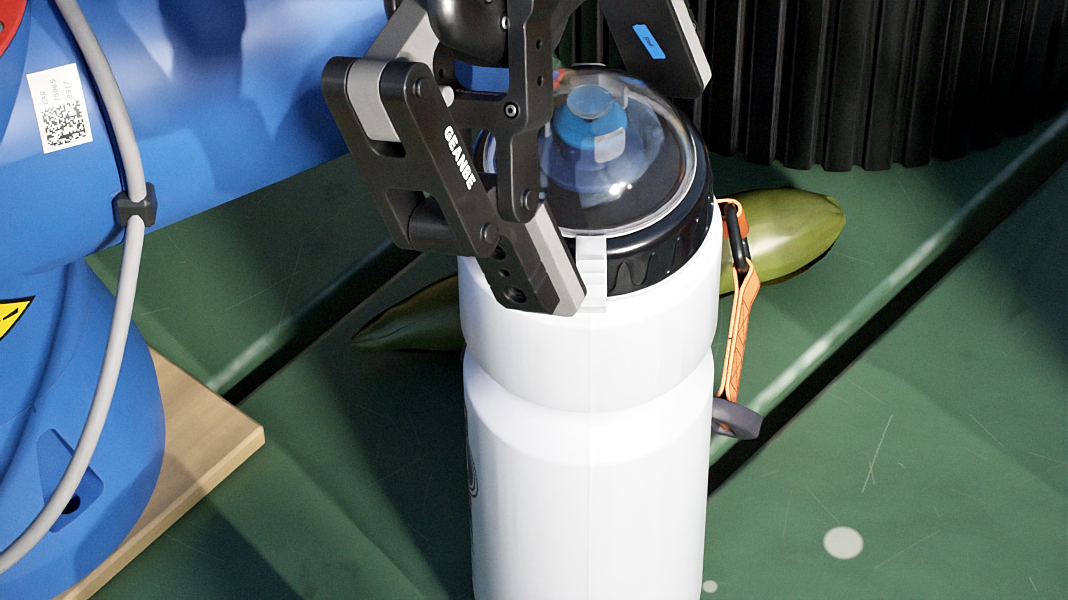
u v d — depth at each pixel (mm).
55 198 848
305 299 1043
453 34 701
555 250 746
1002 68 1055
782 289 1044
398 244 726
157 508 972
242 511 983
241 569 968
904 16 1020
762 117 1063
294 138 880
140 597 961
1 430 906
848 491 987
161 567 969
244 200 1073
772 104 1057
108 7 840
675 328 801
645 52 802
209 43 850
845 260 1053
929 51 1035
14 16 820
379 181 709
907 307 1070
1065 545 972
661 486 854
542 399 815
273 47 858
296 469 994
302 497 987
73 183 848
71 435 928
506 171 724
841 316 1036
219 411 998
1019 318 1035
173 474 981
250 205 1072
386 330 1010
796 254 1020
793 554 970
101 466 942
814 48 1032
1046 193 1073
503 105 721
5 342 882
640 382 810
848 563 968
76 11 825
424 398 1014
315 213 1069
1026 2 1040
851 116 1057
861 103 1057
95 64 825
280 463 996
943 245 1065
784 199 1021
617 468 837
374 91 685
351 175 1081
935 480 989
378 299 1042
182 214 889
